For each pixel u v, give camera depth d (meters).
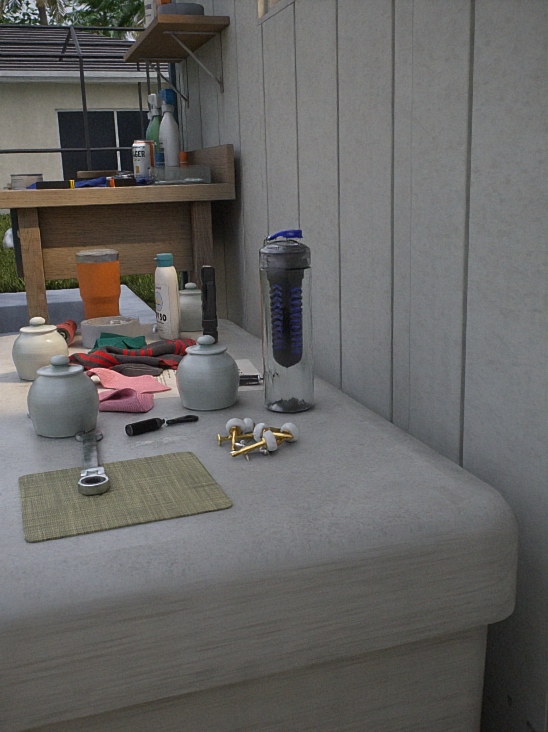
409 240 1.090
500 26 0.842
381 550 0.710
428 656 0.775
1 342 1.598
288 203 1.564
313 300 1.483
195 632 0.665
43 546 0.690
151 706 0.692
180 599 0.654
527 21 0.798
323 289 1.427
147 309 3.425
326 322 1.430
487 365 0.934
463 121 0.929
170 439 0.962
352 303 1.305
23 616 0.620
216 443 0.944
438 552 0.725
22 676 0.626
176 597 0.653
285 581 0.681
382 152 1.142
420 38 1.005
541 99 0.789
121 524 0.724
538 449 0.854
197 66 2.182
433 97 0.989
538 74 0.790
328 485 0.805
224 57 1.906
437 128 0.988
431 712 0.795
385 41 1.098
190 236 1.910
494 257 0.897
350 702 0.759
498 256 0.889
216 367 1.062
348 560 0.699
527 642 0.913
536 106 0.798
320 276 1.435
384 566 0.710
